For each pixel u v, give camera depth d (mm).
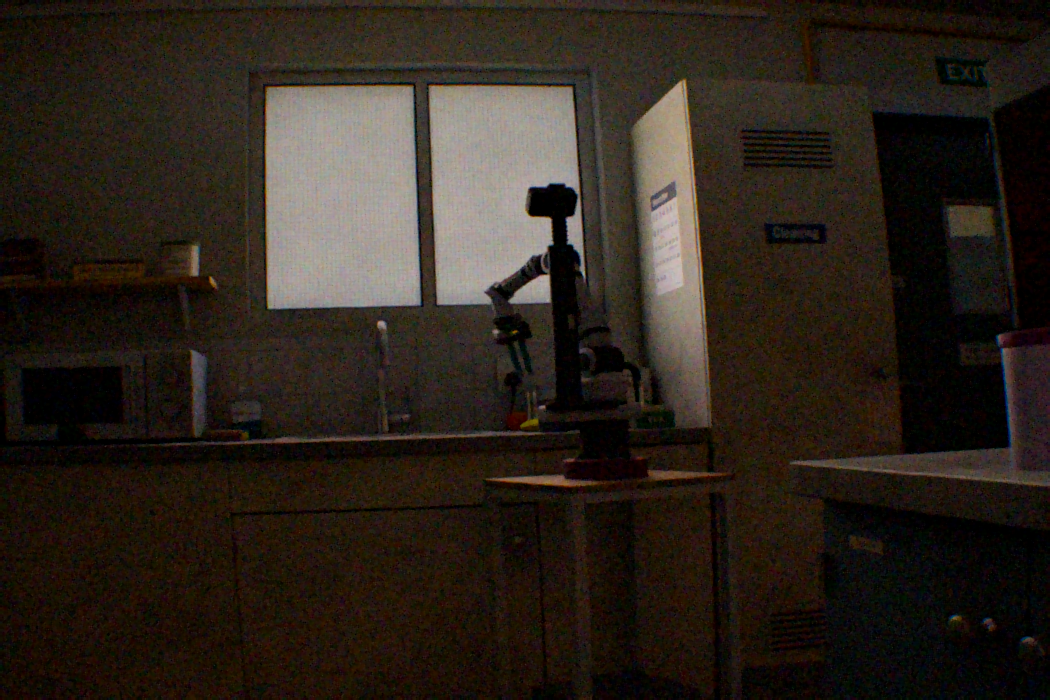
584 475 2335
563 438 2645
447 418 3201
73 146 3119
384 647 2569
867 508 1031
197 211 3157
